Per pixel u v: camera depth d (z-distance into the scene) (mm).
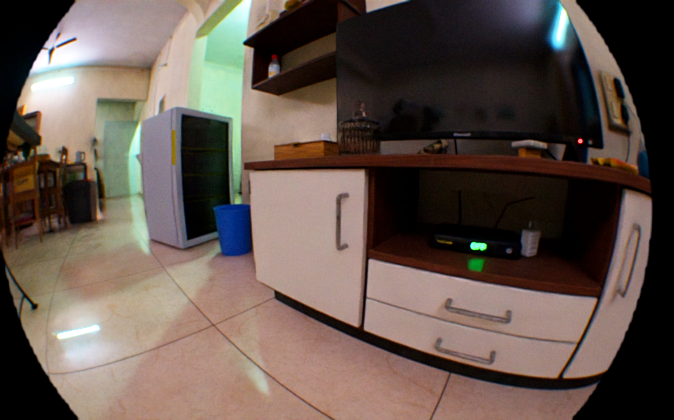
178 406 299
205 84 3875
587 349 175
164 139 1148
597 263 216
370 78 591
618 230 164
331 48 891
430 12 444
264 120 1226
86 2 790
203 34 1934
